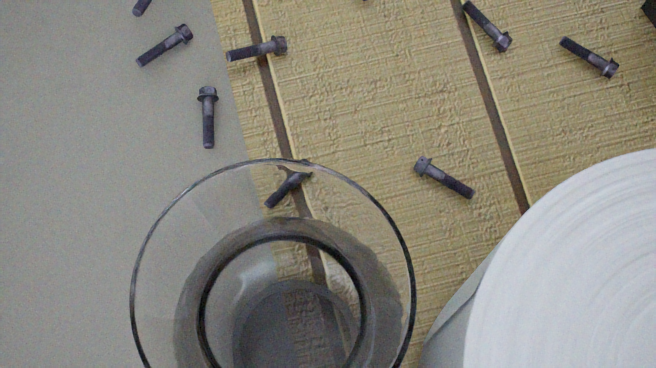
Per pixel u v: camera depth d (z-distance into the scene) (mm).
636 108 607
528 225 375
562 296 366
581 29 624
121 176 597
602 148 599
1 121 609
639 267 369
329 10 629
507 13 628
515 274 369
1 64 621
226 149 601
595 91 610
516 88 611
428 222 585
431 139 601
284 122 606
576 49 608
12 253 582
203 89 601
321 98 611
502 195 590
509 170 595
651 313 363
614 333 361
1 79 617
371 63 618
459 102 609
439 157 598
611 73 602
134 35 626
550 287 367
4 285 576
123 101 612
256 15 629
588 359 358
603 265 369
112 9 632
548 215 376
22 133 606
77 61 621
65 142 604
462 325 381
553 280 368
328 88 613
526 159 597
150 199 592
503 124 604
